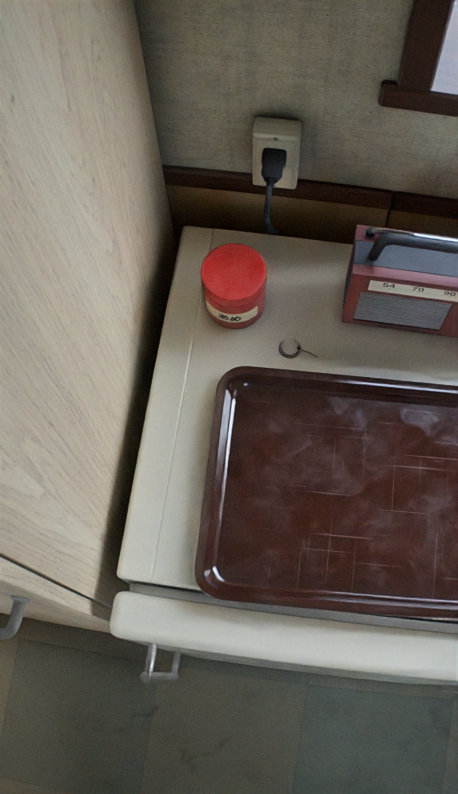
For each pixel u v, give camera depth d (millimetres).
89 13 580
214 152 935
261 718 1589
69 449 713
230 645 838
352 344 946
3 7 423
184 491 892
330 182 958
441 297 855
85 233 672
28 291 551
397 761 1548
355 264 841
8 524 568
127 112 749
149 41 768
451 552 856
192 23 737
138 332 955
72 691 1615
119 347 863
